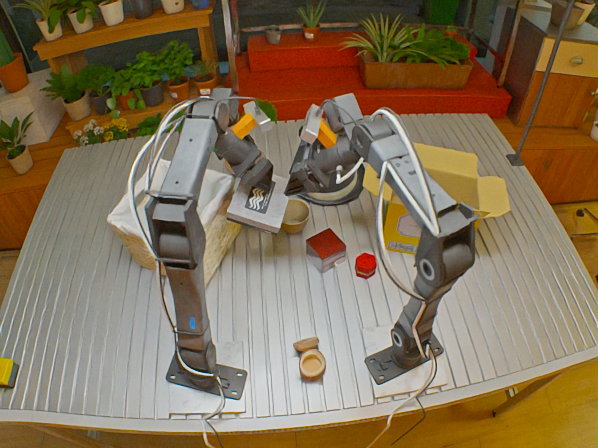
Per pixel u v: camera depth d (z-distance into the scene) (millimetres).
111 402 813
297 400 831
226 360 886
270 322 967
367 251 1109
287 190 855
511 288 1005
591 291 973
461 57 1846
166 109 1886
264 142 1453
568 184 2231
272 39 2078
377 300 1002
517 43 1868
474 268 1057
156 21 1700
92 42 1715
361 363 888
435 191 589
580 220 2357
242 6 5270
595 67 1727
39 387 820
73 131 1890
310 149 793
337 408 815
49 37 1656
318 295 1017
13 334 911
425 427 1559
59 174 1380
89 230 1179
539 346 882
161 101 1914
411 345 773
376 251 1108
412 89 2008
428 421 1577
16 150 1824
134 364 882
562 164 2083
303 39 2141
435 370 811
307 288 1046
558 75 1773
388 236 1066
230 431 783
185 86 1860
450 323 959
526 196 1247
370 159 667
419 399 821
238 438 1554
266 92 1991
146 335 950
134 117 1890
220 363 881
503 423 1524
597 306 942
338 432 1571
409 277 1049
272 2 5347
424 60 1921
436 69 1907
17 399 785
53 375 850
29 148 2055
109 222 923
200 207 1129
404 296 1007
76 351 894
